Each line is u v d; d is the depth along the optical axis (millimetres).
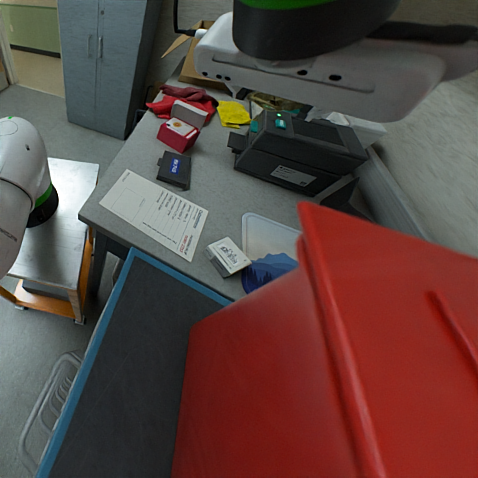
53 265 422
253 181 500
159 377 208
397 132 466
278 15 135
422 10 520
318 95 196
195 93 739
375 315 72
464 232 309
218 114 730
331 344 70
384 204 411
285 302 111
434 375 60
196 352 195
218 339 165
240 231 405
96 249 579
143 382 205
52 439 182
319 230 96
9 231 256
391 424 54
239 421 113
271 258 364
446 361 63
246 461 100
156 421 187
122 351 223
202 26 1078
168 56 1694
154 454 174
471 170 327
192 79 908
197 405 161
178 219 426
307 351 89
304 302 99
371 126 441
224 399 132
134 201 461
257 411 104
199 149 590
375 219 416
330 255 87
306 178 440
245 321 139
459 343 66
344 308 73
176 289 265
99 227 425
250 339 128
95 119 2026
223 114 700
